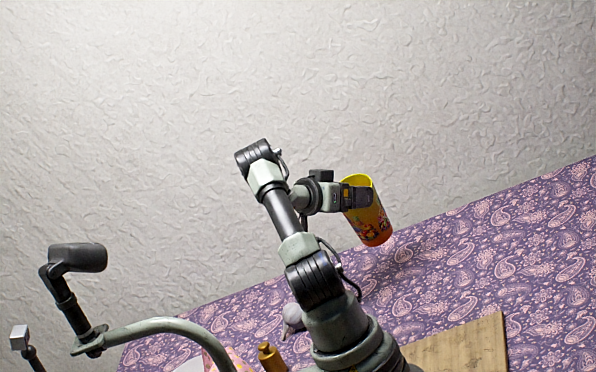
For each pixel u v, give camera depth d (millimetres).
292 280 2445
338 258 2479
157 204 3248
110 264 3315
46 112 3176
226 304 3252
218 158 3195
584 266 2738
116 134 3187
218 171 3208
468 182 3183
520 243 2912
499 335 2643
